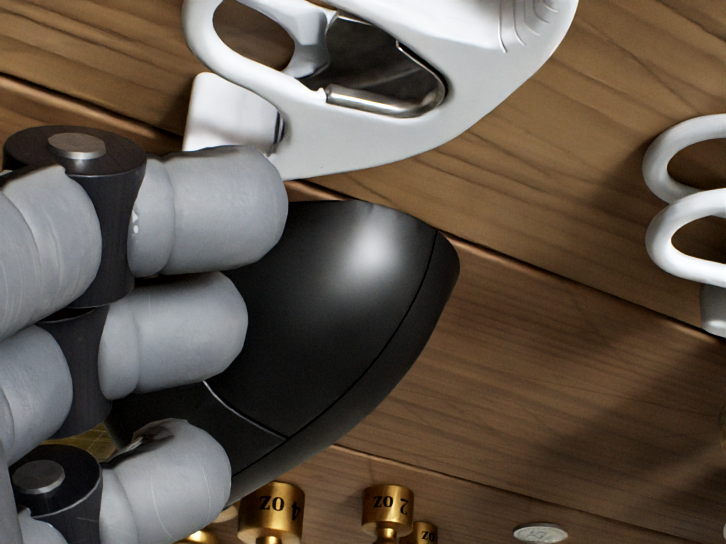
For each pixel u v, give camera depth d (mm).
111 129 302
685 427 445
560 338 389
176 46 273
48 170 96
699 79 273
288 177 273
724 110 283
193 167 105
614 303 368
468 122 252
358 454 487
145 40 272
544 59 233
